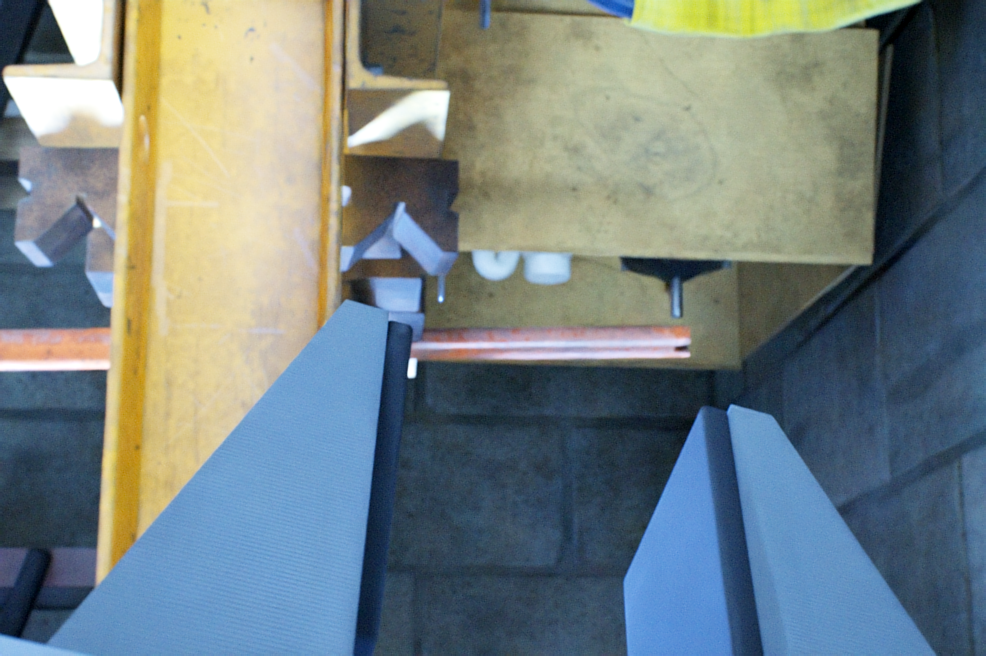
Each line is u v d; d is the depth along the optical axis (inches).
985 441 56.21
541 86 60.98
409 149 30.67
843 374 72.31
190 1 30.46
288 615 3.71
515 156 60.80
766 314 75.06
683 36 61.55
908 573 63.31
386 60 33.52
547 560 96.64
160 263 29.40
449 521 96.73
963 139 58.18
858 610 4.39
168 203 29.65
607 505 97.54
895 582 64.85
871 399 68.26
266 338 29.25
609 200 61.17
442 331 43.29
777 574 4.42
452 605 95.75
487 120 60.70
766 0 58.60
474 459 97.58
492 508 97.05
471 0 62.50
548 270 67.12
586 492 97.62
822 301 76.17
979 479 56.10
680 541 4.98
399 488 96.93
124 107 28.32
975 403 56.56
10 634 75.07
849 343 71.49
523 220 60.78
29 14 72.87
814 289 68.42
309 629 3.69
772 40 61.92
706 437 5.01
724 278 79.96
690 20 58.40
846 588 4.46
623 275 79.43
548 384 98.82
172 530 3.83
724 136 61.67
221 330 29.23
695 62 61.60
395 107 28.69
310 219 29.76
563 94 61.06
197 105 30.06
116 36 28.16
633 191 61.29
